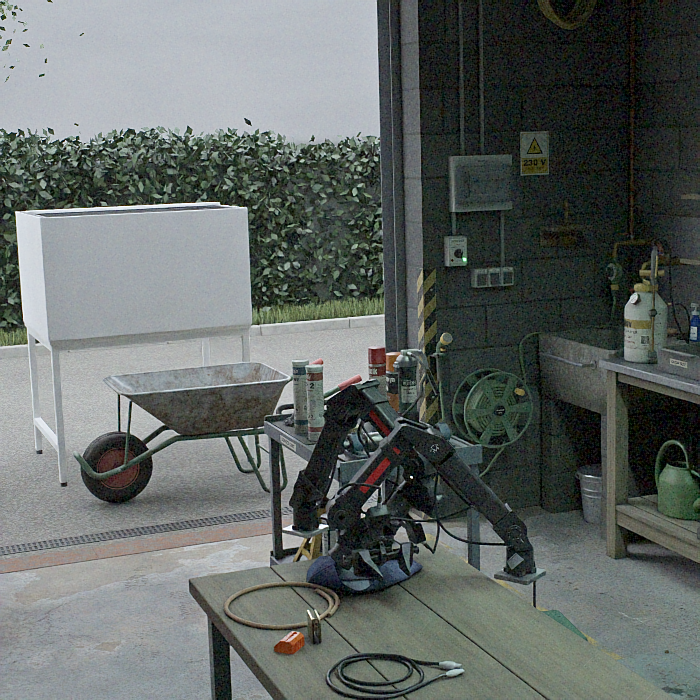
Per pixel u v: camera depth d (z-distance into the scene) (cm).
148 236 667.7
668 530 490.5
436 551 299.6
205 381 674.1
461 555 539.5
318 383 410.5
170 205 721.4
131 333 671.3
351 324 1212.9
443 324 576.1
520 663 234.4
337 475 378.3
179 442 763.0
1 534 589.6
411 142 568.3
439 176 565.3
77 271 655.5
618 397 517.4
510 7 566.6
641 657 303.2
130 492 635.8
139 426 810.3
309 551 457.7
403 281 587.9
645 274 519.9
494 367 589.3
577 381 560.8
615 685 223.8
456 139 565.6
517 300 588.8
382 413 293.1
